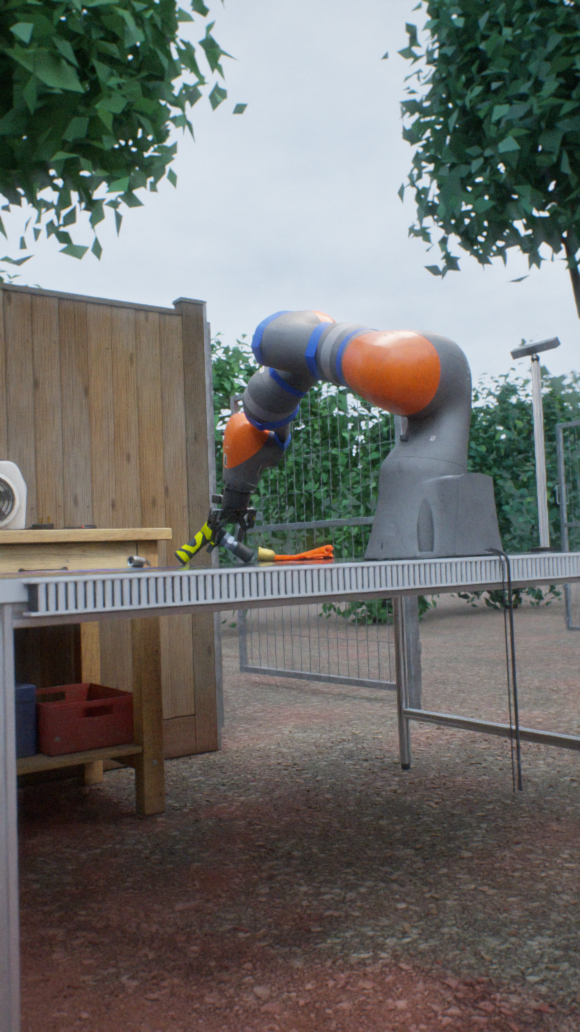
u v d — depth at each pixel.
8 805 1.071
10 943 1.063
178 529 3.513
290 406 2.142
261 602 1.307
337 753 3.431
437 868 2.156
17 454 3.154
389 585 1.407
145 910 1.965
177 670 3.474
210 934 1.825
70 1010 1.545
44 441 3.215
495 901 1.946
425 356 1.617
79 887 2.126
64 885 2.143
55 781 3.167
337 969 1.658
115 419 3.386
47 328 3.247
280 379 2.099
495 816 2.553
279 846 2.349
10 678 1.081
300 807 2.716
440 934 1.789
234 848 2.357
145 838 2.473
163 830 2.537
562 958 1.671
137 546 2.719
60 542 2.584
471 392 1.708
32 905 2.022
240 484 2.334
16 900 1.070
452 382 1.656
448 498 1.589
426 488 1.617
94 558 2.635
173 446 3.523
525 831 2.411
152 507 3.452
